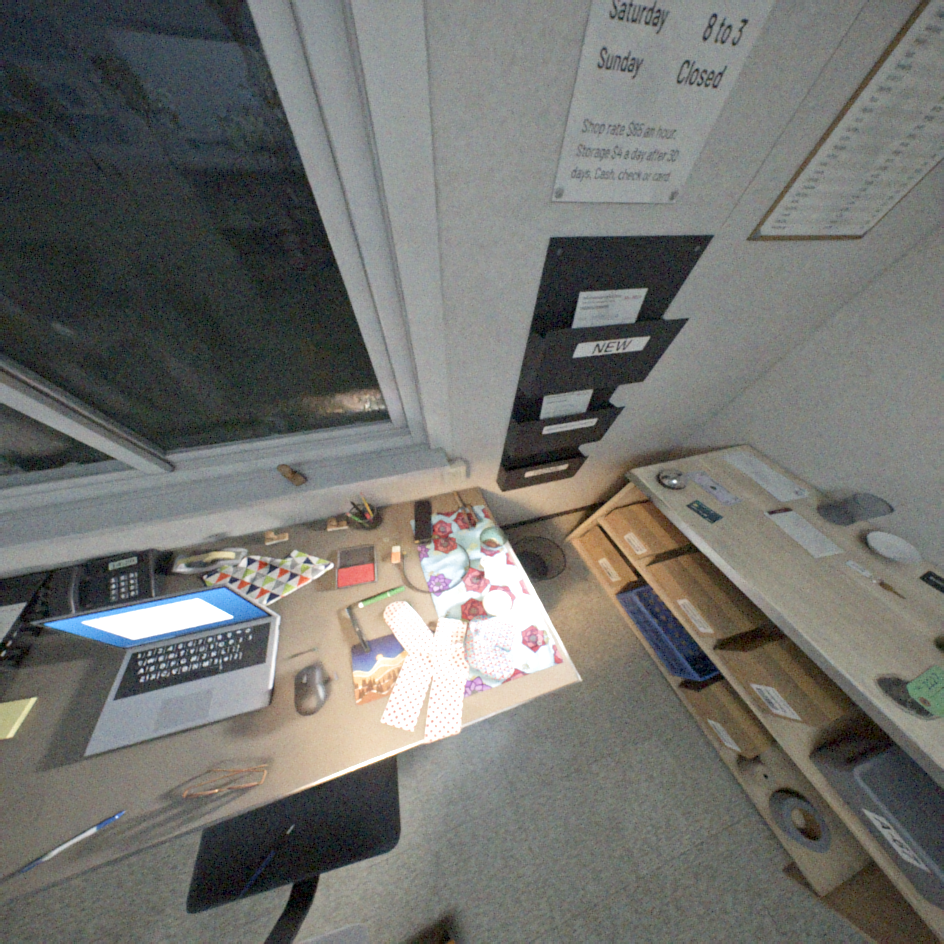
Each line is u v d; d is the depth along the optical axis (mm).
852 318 713
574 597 1453
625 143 337
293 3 237
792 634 617
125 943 784
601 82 291
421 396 599
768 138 373
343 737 588
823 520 797
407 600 776
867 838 657
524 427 707
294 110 293
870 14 302
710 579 972
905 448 701
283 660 675
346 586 783
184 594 578
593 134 323
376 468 716
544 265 432
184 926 804
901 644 588
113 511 609
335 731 594
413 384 599
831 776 704
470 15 241
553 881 872
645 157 354
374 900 841
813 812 882
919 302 622
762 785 906
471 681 658
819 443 842
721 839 937
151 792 530
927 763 483
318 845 650
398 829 679
